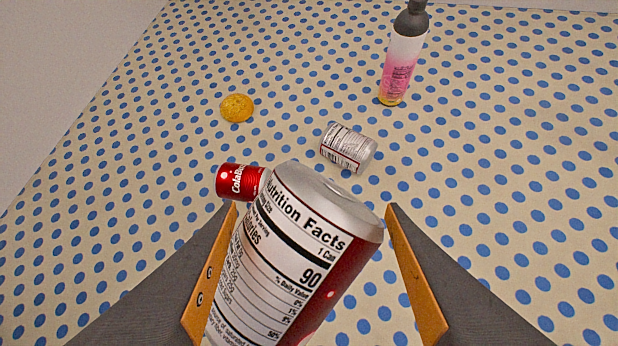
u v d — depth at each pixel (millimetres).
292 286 104
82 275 450
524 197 416
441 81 536
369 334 362
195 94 608
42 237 493
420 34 371
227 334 111
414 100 524
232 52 656
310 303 108
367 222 111
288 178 111
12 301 446
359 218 108
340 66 589
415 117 506
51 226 501
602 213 392
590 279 358
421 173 455
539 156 442
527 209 407
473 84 523
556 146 446
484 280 373
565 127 459
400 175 458
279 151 511
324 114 536
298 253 102
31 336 417
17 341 416
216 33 698
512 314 74
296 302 106
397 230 110
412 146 479
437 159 462
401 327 361
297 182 108
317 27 657
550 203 407
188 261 91
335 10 678
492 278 373
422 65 561
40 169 567
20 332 422
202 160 524
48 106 562
